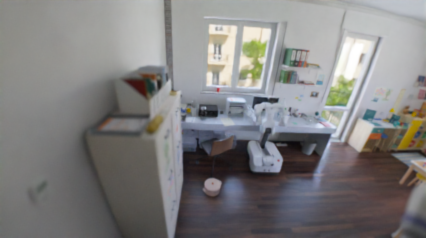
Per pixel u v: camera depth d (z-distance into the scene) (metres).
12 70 0.544
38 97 0.670
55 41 0.737
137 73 1.332
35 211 0.645
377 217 2.058
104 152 1.009
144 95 1.143
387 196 2.385
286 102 3.486
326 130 3.005
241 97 3.434
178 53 3.045
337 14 2.733
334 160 3.261
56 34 0.738
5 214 0.507
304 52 2.763
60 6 0.737
